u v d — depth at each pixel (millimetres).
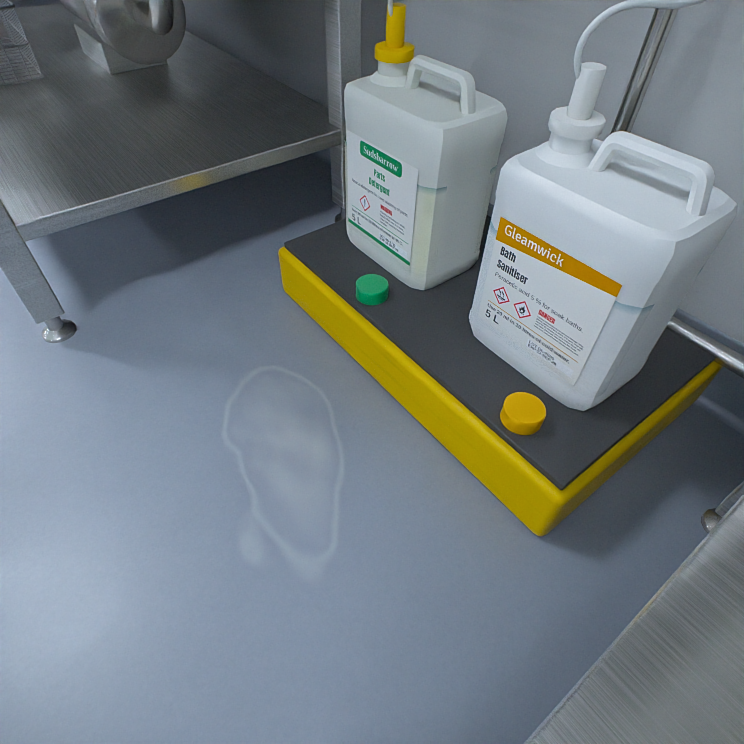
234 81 984
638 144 414
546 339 518
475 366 585
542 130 698
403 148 563
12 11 952
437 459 615
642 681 266
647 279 408
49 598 500
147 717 434
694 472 606
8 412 657
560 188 433
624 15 556
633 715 255
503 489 549
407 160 568
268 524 555
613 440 516
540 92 675
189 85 966
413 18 790
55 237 936
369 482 592
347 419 655
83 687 449
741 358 584
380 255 700
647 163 465
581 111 438
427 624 487
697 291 626
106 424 645
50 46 1125
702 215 403
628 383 569
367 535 548
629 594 508
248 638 477
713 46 505
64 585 509
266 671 459
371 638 478
